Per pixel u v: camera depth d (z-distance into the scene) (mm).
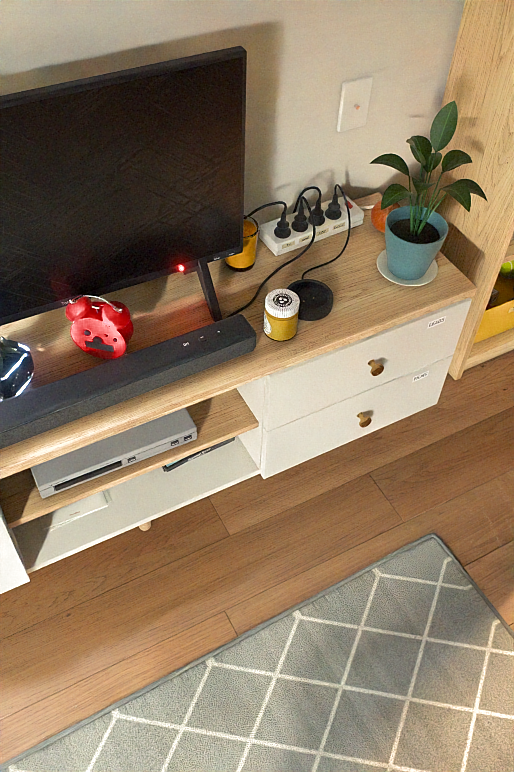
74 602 1693
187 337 1462
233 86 1281
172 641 1642
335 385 1652
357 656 1627
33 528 1676
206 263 1537
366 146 1796
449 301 1645
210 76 1248
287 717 1542
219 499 1875
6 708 1543
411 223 1577
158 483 1761
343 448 1985
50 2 1226
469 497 1899
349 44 1567
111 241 1396
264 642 1642
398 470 1945
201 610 1689
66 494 1536
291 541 1806
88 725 1523
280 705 1557
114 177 1302
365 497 1890
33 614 1672
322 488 1904
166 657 1620
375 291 1643
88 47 1308
